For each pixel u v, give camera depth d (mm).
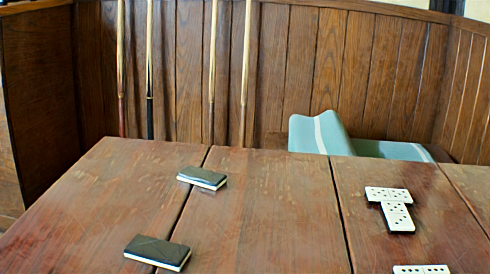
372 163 476
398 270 276
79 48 1472
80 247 293
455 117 1271
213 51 1364
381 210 373
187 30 1415
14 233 296
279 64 1437
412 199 395
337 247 317
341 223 352
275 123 1527
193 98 1515
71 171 412
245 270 286
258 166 453
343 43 1385
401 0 1301
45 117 1310
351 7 1322
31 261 267
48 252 281
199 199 378
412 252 310
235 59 1444
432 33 1335
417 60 1381
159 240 300
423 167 471
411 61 1385
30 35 1144
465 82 1199
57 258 276
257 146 1571
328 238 329
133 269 277
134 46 1453
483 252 304
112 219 335
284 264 295
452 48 1306
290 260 300
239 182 415
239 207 369
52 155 1381
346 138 1072
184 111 1539
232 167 447
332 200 389
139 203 364
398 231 333
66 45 1401
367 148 1218
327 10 1345
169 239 323
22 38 1101
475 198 397
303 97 1478
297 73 1444
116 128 1593
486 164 1022
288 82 1461
